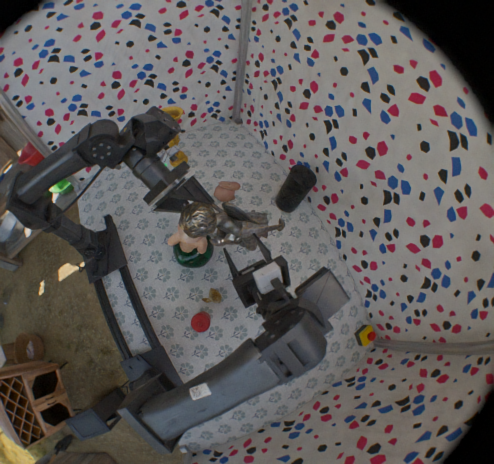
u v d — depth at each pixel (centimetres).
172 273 68.6
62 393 101.1
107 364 132.1
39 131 41.7
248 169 80.6
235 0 20.2
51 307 143.1
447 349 19.8
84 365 130.4
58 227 37.1
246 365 17.0
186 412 16.7
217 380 17.4
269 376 16.4
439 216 22.3
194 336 62.9
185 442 50.8
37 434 50.1
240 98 74.3
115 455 102.3
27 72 16.4
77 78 33.3
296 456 30.1
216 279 68.1
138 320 61.4
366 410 31.4
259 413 54.7
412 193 28.7
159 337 62.7
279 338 16.8
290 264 69.4
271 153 82.4
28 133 37.3
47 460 57.7
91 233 54.6
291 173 62.7
